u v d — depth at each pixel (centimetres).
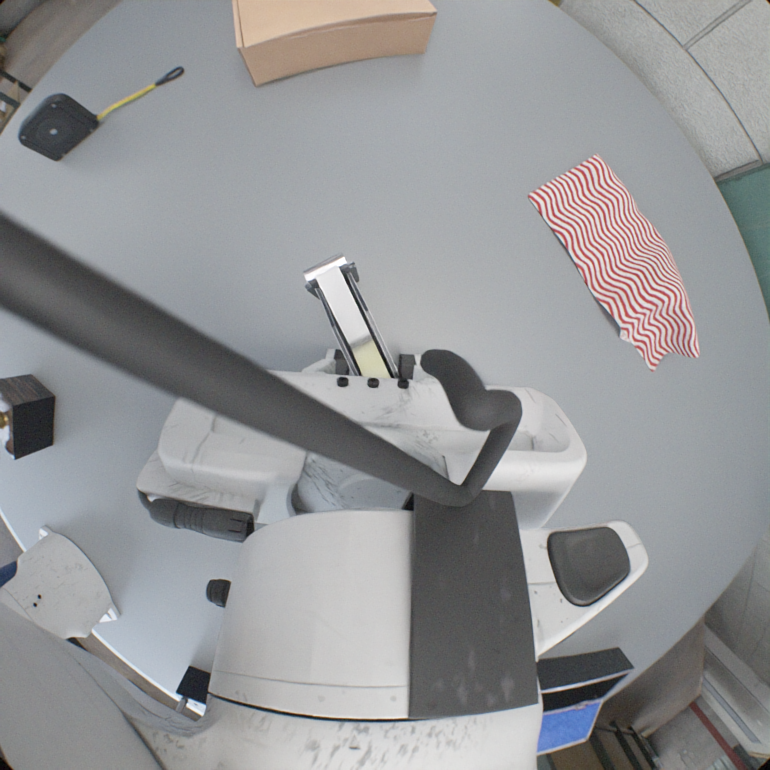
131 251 23.2
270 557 6.3
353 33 16.9
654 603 32.0
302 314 24.8
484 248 24.6
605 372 26.3
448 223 24.2
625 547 6.9
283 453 11.4
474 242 24.5
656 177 23.8
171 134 21.7
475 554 5.6
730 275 25.5
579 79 21.9
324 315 24.8
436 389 16.1
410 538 6.3
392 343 25.3
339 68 21.6
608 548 7.0
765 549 55.6
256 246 23.9
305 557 5.9
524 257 24.8
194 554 27.3
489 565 5.4
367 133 22.9
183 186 22.7
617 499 28.2
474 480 6.4
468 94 22.4
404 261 24.5
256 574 6.0
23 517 26.4
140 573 27.6
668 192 24.0
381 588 5.2
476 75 22.0
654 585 31.2
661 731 207.8
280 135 22.5
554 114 22.8
